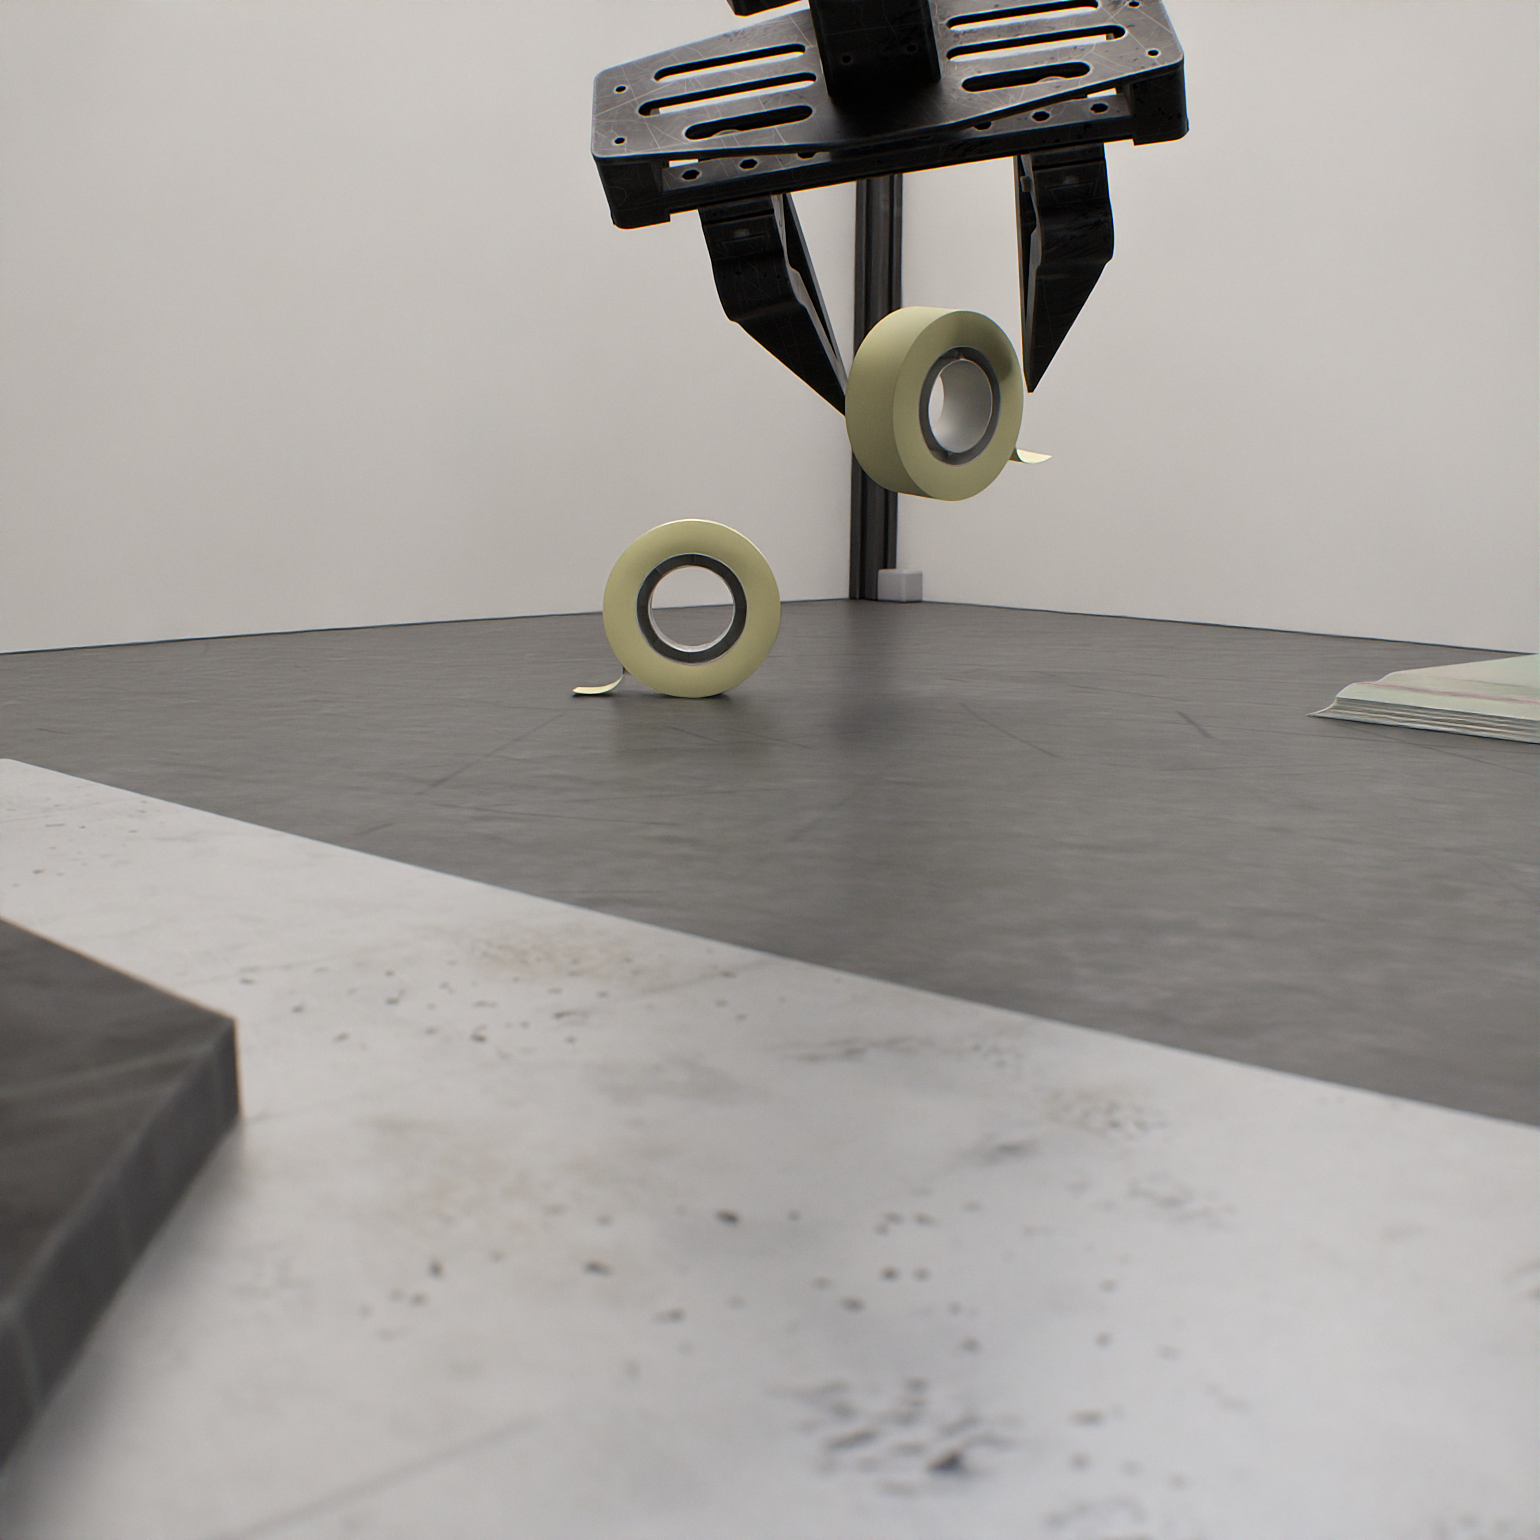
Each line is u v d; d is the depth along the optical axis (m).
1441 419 0.852
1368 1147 0.163
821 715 0.553
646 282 0.944
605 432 0.936
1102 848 0.359
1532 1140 0.163
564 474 0.920
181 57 0.731
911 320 0.523
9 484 0.704
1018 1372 0.121
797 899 0.312
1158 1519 0.101
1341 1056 0.226
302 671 0.655
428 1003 0.207
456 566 0.878
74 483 0.726
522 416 0.896
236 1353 0.120
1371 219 0.863
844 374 0.543
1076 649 0.790
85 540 0.733
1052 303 0.502
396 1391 0.116
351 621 0.837
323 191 0.795
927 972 0.266
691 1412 0.115
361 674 0.647
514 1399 0.116
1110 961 0.273
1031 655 0.758
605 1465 0.108
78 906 0.247
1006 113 0.438
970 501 1.046
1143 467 0.968
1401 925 0.296
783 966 0.226
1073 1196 0.153
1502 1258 0.137
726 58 0.473
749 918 0.298
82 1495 0.100
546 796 0.407
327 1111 0.170
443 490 0.867
